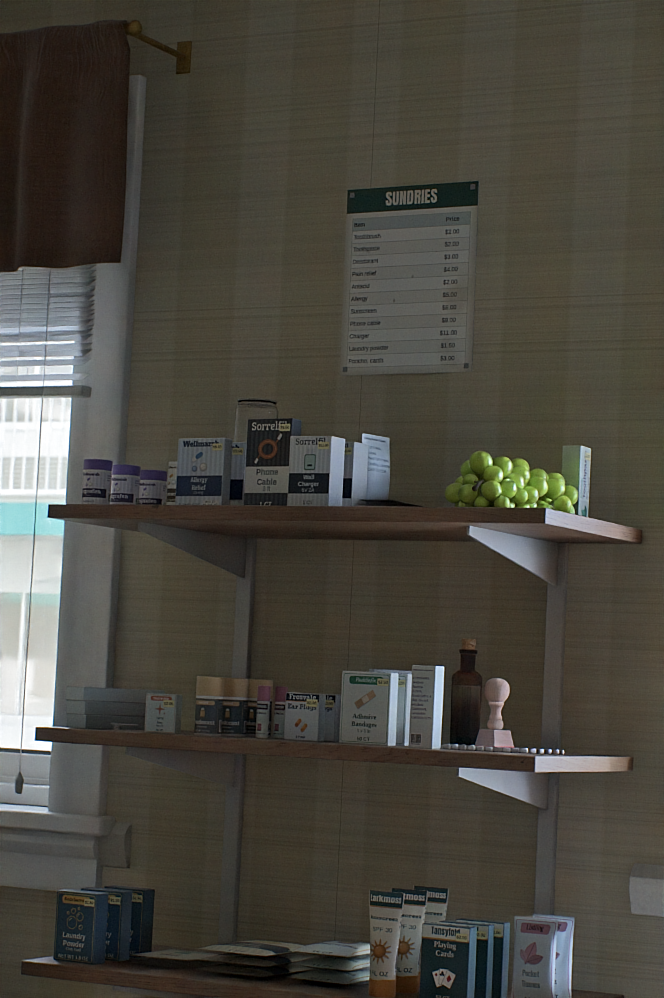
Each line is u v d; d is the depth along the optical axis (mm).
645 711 3152
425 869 3277
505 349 3292
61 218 3473
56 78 3478
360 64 3438
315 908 3349
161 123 3586
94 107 3458
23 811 3544
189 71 3568
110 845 3492
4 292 3626
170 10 3597
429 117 3379
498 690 3111
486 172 3330
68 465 3590
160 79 3594
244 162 3513
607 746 3172
